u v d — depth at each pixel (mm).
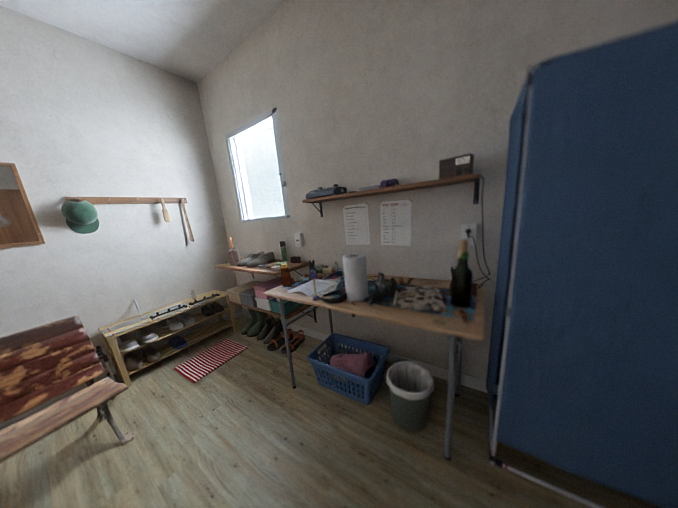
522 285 756
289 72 1598
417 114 1208
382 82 1267
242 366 1813
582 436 758
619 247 607
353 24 1277
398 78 1216
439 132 1171
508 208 906
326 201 1661
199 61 1952
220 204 2528
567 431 780
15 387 997
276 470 1030
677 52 481
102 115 1702
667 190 537
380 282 1157
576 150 609
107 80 1710
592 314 672
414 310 958
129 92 1823
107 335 1560
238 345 2111
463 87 1068
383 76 1256
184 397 1528
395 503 874
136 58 1841
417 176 1285
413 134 1243
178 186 2168
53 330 1132
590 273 653
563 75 588
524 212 706
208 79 2126
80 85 1596
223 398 1492
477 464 981
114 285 1821
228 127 2129
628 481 713
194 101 2238
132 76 1832
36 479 1061
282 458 1081
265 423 1280
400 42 1168
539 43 894
